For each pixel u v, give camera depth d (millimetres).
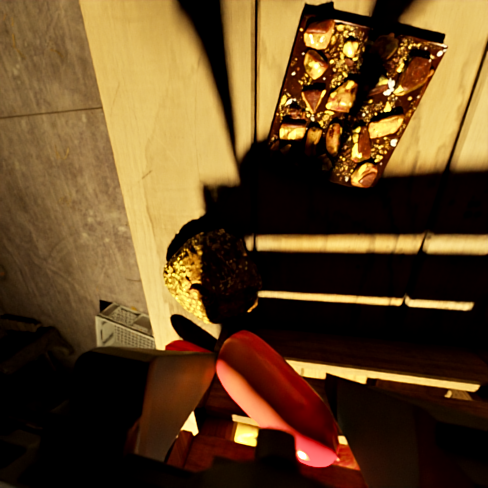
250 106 179
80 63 925
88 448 63
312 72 153
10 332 1788
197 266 211
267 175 196
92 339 1669
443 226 180
